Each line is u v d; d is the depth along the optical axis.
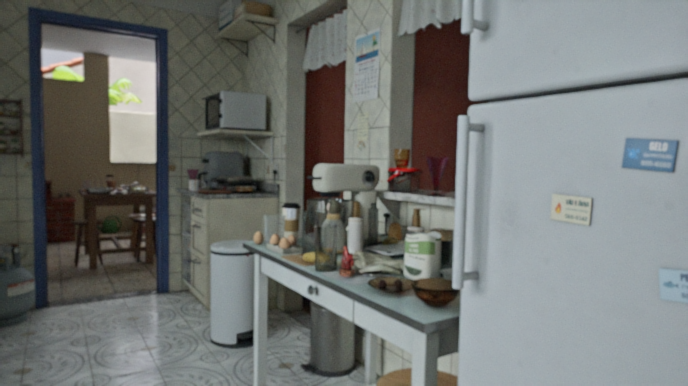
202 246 3.320
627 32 0.695
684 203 0.637
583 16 0.752
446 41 4.363
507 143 0.883
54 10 3.346
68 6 3.389
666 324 0.658
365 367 2.540
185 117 3.878
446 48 4.369
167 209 3.842
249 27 3.557
